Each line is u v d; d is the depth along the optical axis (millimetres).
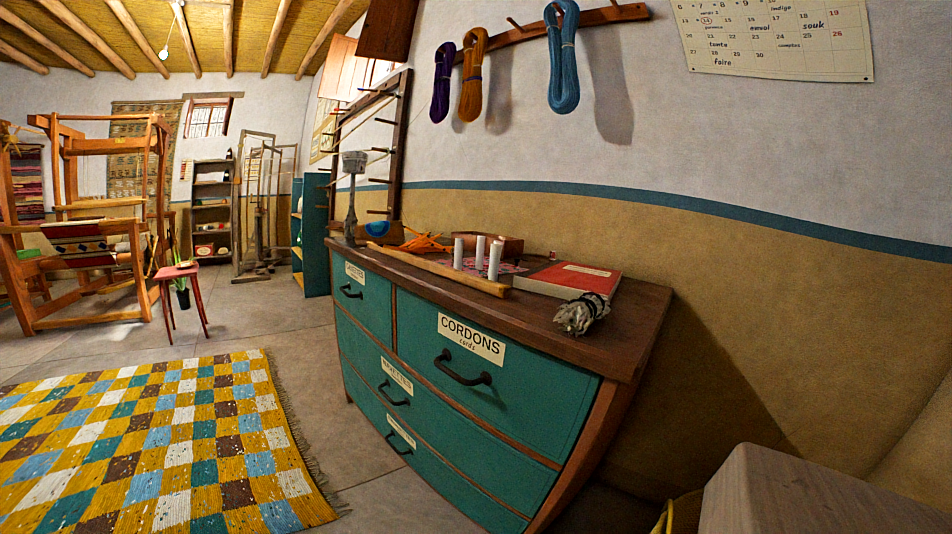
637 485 546
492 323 375
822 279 216
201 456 439
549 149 772
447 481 544
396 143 1315
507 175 896
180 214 2278
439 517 552
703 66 369
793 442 209
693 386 480
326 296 2344
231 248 2819
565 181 749
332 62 1730
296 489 518
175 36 1026
